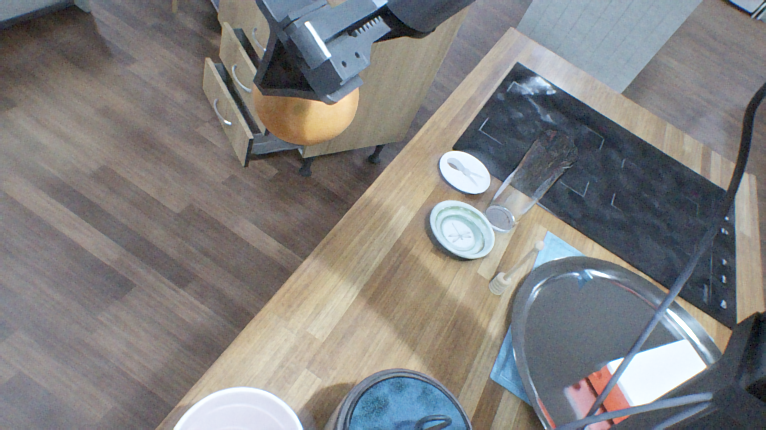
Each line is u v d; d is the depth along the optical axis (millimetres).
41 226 1488
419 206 730
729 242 935
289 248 1726
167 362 1376
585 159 944
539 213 811
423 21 261
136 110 1867
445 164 786
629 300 755
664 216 917
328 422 415
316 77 238
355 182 2018
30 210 1506
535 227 787
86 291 1418
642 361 627
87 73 1895
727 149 3309
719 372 266
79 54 1939
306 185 1922
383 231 679
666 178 999
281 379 515
